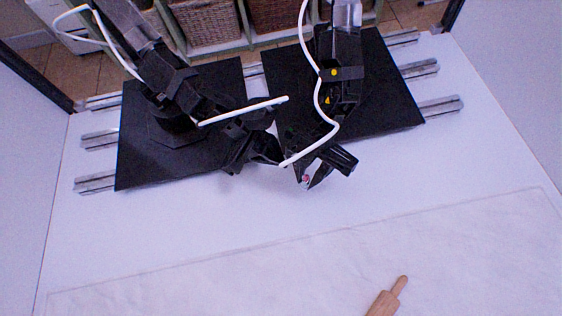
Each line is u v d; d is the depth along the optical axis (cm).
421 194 71.0
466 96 82.5
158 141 79.1
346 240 67.8
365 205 71.1
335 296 62.7
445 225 67.1
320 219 70.7
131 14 46.5
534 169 71.1
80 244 73.8
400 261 64.6
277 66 88.5
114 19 45.8
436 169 73.5
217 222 72.9
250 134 54.7
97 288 68.3
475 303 59.6
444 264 63.4
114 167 83.2
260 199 74.5
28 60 234.9
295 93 83.1
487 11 77.5
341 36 45.0
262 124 43.2
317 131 50.8
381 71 83.7
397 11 218.8
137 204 77.3
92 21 177.0
